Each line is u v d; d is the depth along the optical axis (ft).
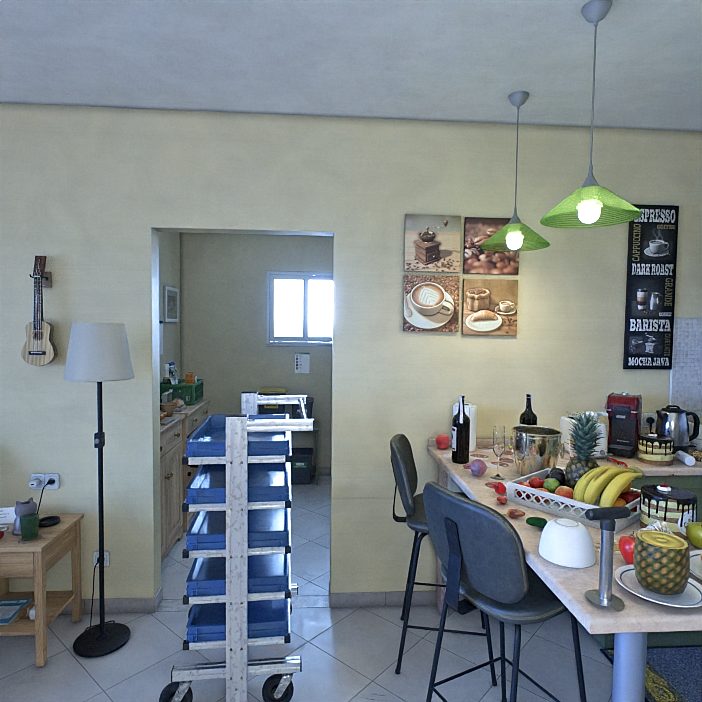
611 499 5.286
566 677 7.210
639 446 8.019
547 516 5.608
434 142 8.649
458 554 5.245
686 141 8.956
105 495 8.568
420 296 8.708
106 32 6.130
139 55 6.647
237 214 8.482
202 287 16.264
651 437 7.871
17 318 8.322
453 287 8.740
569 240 8.901
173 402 11.553
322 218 8.583
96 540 8.597
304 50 6.479
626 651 4.503
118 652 7.643
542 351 8.970
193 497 6.300
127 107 8.249
